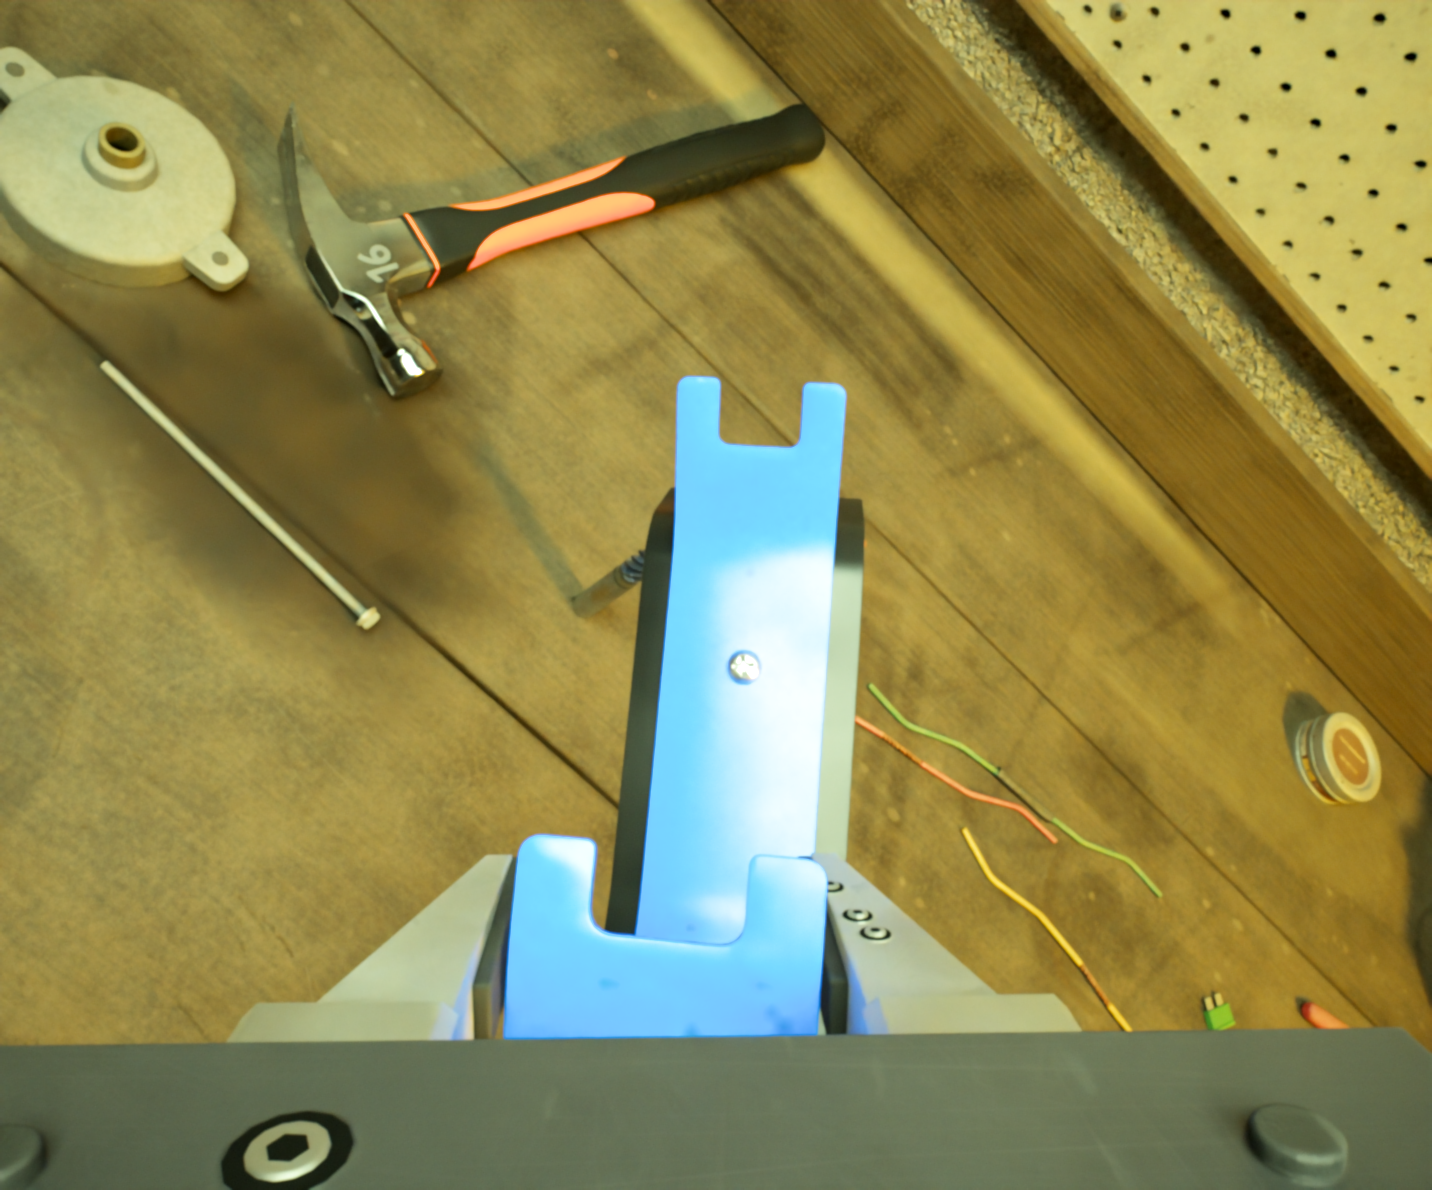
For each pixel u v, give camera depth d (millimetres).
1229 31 584
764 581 243
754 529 243
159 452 454
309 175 496
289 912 426
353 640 469
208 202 476
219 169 484
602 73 642
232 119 517
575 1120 78
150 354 464
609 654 528
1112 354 729
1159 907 657
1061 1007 106
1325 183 611
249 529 462
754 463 238
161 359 466
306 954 425
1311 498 727
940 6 677
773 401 630
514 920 126
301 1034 100
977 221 713
